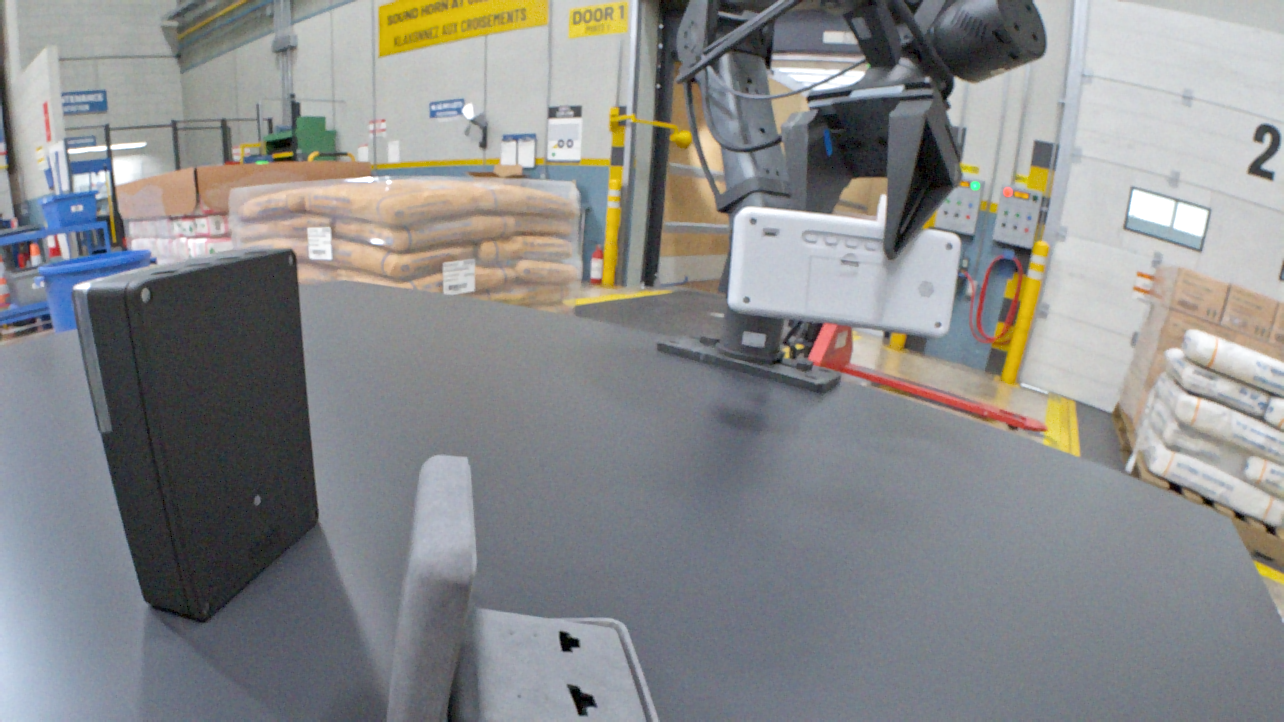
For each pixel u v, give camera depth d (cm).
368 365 61.9
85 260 301.4
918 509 36.9
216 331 23.9
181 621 27.0
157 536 25.1
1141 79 246.9
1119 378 338.1
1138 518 37.0
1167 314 246.1
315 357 65.0
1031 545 33.1
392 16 681.7
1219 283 212.0
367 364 62.2
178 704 22.7
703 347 67.4
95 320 20.8
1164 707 20.6
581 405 51.6
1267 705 19.5
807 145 38.6
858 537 33.6
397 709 18.2
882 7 31.7
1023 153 334.1
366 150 808.7
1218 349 176.6
